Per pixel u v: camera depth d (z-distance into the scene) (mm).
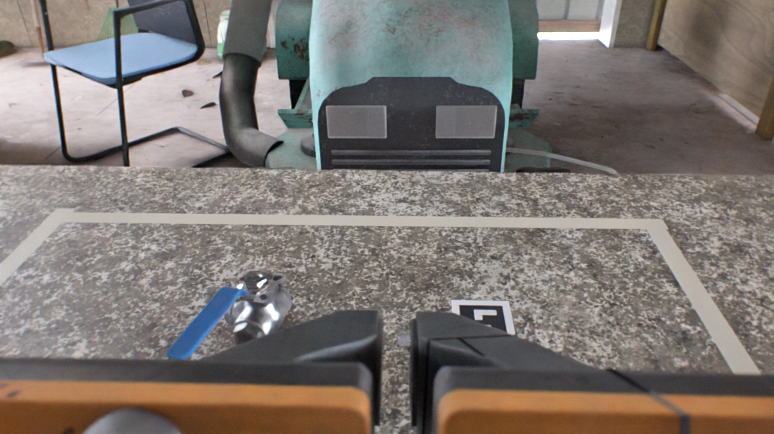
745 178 831
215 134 2782
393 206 767
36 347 548
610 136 2753
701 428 51
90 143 2697
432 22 1177
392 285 626
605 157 2562
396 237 704
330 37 1187
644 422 51
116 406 50
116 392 52
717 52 3176
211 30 3981
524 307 595
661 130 2811
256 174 844
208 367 58
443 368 60
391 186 813
